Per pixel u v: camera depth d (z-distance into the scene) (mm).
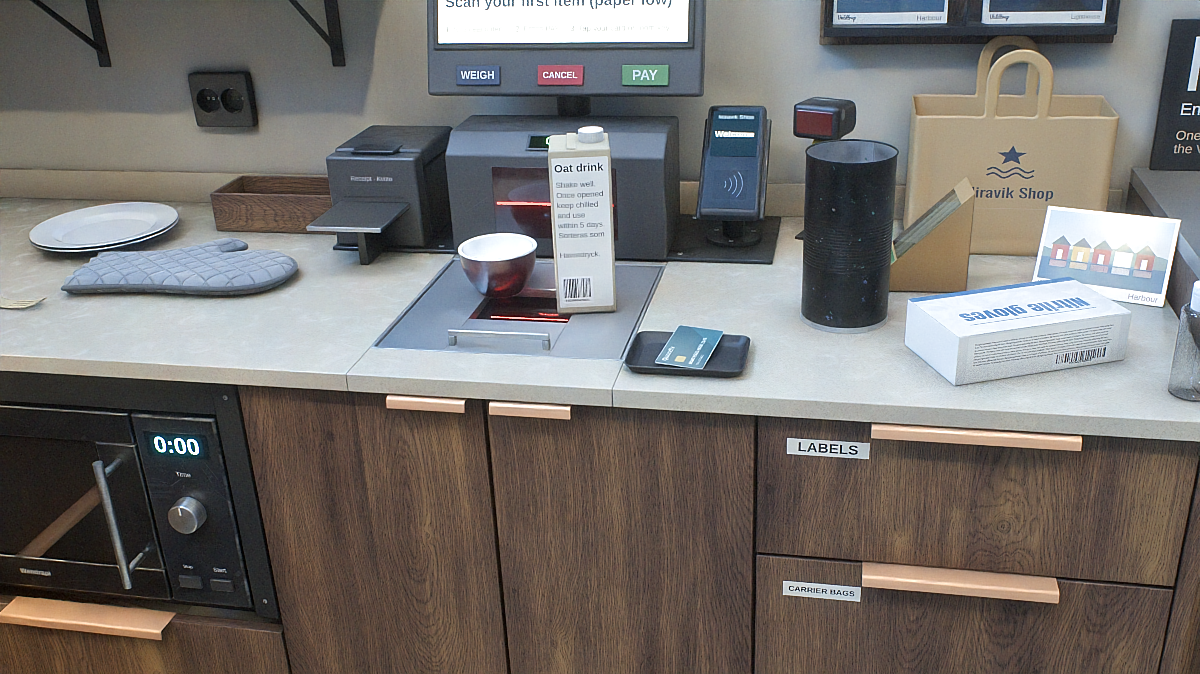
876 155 1317
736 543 1286
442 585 1397
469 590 1391
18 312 1486
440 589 1400
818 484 1234
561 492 1306
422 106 1764
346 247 1649
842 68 1613
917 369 1226
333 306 1459
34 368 1363
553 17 1532
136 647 1549
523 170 1537
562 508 1314
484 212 1575
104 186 1927
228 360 1322
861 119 1637
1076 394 1159
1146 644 1232
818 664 1331
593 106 1709
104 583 1509
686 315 1385
